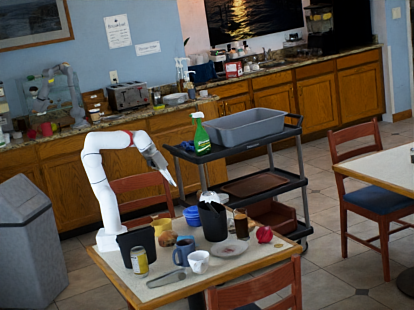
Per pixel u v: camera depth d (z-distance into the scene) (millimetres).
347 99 6887
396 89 7056
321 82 6709
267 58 6946
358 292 3631
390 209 3572
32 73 5340
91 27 5479
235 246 2705
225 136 3842
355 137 3972
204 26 6686
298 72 6553
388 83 7021
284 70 6499
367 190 3854
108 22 5530
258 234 2678
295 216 4206
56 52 5392
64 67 4941
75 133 4929
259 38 6993
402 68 7036
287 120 6607
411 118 7167
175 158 4037
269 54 7051
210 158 3716
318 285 3782
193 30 6641
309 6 6809
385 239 3606
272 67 6986
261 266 2544
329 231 4514
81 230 5220
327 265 4013
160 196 3687
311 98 6684
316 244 4338
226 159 6487
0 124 4746
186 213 2987
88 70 5537
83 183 5054
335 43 6767
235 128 3796
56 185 4967
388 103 7108
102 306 3954
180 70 5907
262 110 4228
